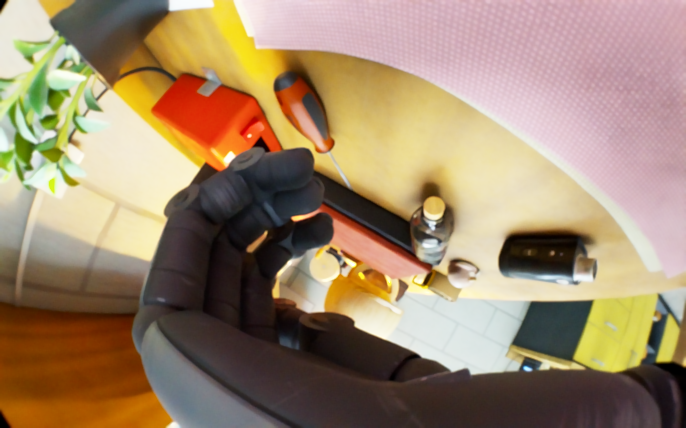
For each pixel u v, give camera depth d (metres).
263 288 0.098
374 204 0.300
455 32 0.069
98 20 0.063
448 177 0.165
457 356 1.395
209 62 0.190
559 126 0.072
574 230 0.117
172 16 0.134
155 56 0.235
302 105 0.149
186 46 0.177
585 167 0.076
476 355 1.383
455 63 0.082
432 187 0.190
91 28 0.062
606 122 0.053
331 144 0.195
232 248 0.089
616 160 0.059
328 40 0.105
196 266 0.058
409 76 0.106
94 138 0.223
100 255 0.306
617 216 0.078
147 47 0.217
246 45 0.143
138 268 0.419
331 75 0.135
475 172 0.141
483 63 0.074
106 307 0.342
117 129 0.258
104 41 0.078
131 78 0.223
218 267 0.078
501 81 0.076
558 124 0.072
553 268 0.125
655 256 0.064
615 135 0.053
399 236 0.286
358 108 0.153
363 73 0.121
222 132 0.201
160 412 0.237
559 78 0.057
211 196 0.074
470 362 1.372
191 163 0.455
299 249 0.110
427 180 0.185
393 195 0.250
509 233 0.175
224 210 0.077
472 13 0.058
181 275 0.052
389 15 0.077
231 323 0.068
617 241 0.090
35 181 0.087
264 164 0.079
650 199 0.053
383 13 0.077
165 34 0.168
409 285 0.921
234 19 0.119
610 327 0.756
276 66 0.153
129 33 0.096
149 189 0.378
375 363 0.060
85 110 0.186
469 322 1.461
